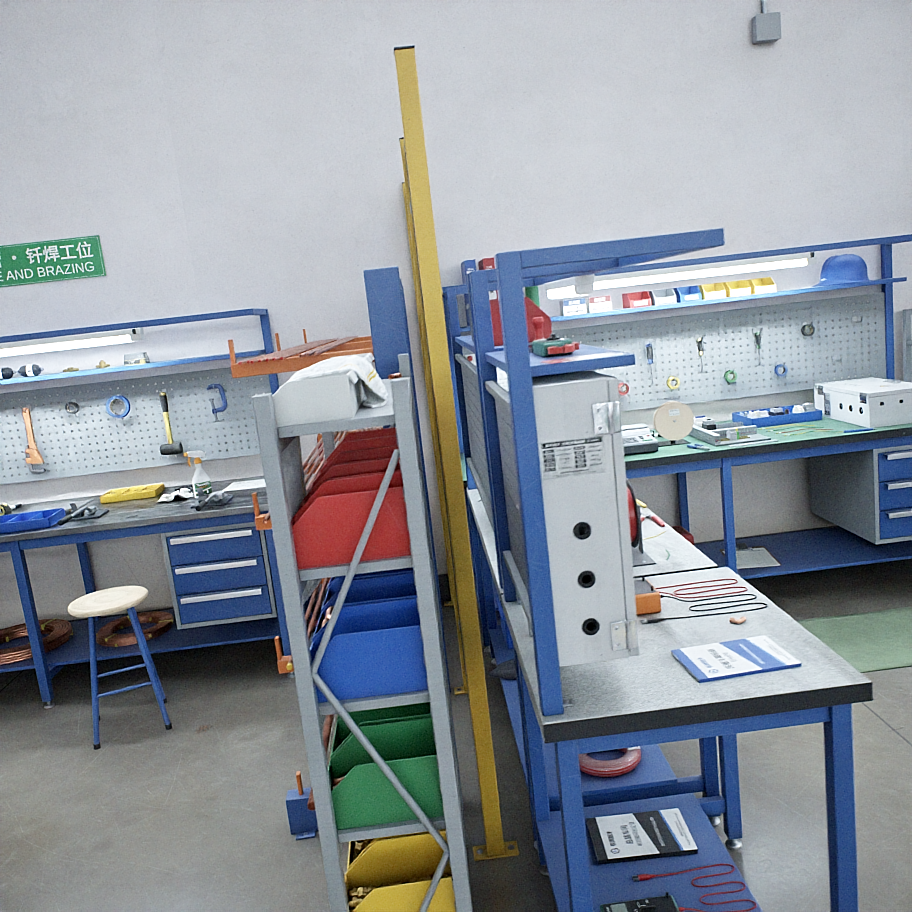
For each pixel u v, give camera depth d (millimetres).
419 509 1434
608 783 2440
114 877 2532
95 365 4283
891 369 4437
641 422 4481
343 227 4233
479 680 2334
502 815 2621
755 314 4362
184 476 4401
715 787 2432
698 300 4144
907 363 4421
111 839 2729
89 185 4137
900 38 4221
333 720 3372
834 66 4227
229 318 4279
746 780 2659
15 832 2832
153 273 4222
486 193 4242
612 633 1555
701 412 4489
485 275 2047
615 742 1594
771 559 4176
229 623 4151
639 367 4376
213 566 3704
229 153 4146
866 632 3611
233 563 3706
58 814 2913
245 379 4281
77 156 4111
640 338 4351
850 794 1630
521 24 4117
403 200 4226
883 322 4404
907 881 2151
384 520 1481
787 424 4161
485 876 2350
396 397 1400
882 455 3815
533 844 2464
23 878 2577
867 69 4238
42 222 4154
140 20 4024
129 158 4126
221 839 2662
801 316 4376
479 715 2351
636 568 2340
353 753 1708
